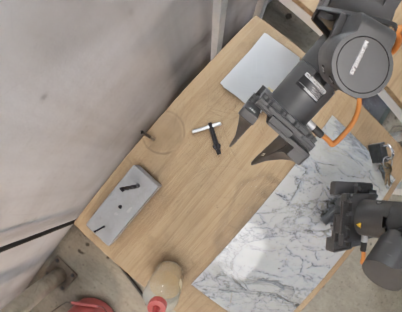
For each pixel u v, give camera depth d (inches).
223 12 29.03
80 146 29.86
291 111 10.68
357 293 48.56
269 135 18.68
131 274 18.13
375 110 48.08
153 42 26.88
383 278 9.58
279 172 18.54
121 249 18.23
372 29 6.61
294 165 18.50
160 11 23.19
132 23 21.11
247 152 18.62
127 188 14.43
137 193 17.13
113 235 16.97
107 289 48.66
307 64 10.12
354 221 13.29
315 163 18.51
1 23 10.59
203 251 18.24
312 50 10.11
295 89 10.42
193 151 18.62
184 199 18.44
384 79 7.15
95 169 39.85
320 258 18.13
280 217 18.30
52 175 28.20
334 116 18.77
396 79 17.39
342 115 18.78
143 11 21.01
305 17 18.89
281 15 51.79
